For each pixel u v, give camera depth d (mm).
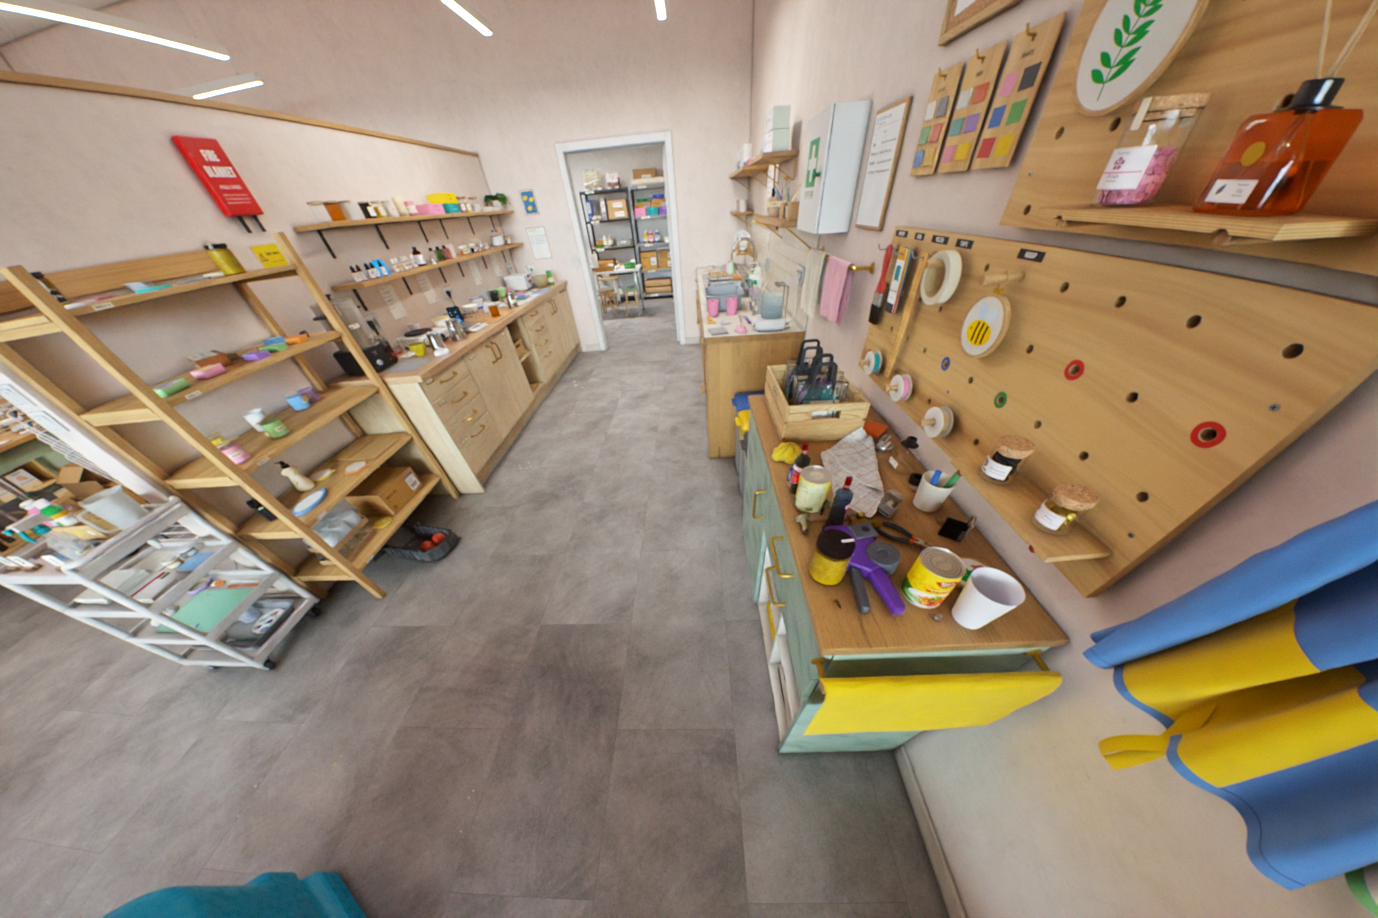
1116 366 479
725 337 2051
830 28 1409
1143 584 485
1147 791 477
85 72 2954
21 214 988
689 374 3967
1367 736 248
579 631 1651
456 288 3131
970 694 604
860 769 1173
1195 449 398
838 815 1088
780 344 2077
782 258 2420
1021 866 692
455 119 3300
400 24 2872
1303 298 305
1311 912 311
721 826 1091
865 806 1099
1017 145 639
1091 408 516
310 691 1508
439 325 2569
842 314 1393
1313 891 312
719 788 1166
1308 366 306
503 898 997
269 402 1697
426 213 2609
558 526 2213
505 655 1584
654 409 3360
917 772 1073
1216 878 394
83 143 1107
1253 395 346
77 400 1113
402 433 2147
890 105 1020
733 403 2177
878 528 815
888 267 1058
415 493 2222
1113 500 492
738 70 3069
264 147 1672
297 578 1763
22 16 2522
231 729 1399
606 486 2493
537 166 3547
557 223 3882
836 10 1339
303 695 1496
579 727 1340
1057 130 530
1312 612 292
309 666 1599
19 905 980
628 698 1409
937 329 858
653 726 1325
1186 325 400
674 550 1992
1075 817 583
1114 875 516
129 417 1107
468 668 1548
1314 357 302
